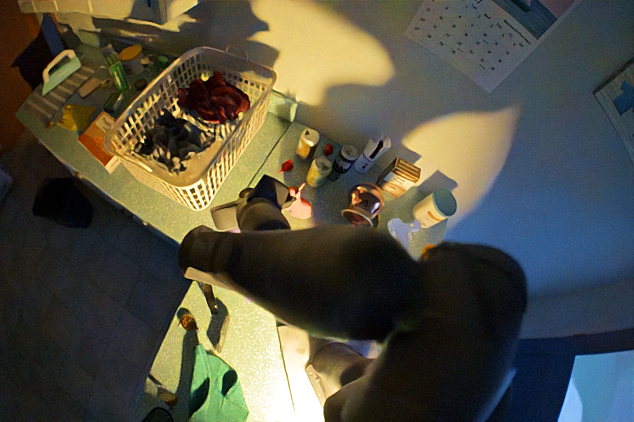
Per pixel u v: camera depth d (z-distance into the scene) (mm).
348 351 659
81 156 727
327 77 769
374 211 835
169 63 897
